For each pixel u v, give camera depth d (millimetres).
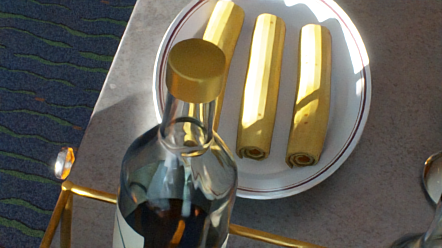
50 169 2045
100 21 2307
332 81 1086
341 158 998
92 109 2150
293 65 1094
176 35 1077
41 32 2266
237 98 1056
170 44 1067
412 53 1139
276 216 984
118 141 1016
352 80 1074
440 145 1062
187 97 671
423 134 1069
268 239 870
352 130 1026
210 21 1094
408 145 1057
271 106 1030
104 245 941
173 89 672
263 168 1005
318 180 977
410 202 1013
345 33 1109
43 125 2110
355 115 1040
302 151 992
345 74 1082
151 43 1102
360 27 1154
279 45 1086
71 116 2132
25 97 2149
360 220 993
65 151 1052
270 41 1083
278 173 1000
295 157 1001
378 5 1180
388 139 1059
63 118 2127
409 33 1158
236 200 990
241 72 1079
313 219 987
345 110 1051
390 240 982
